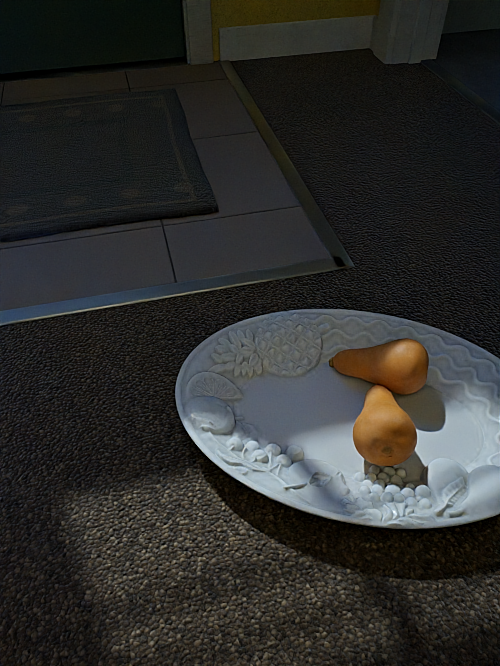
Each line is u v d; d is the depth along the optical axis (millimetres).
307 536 576
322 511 548
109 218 970
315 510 549
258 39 1497
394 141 1189
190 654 499
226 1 1422
